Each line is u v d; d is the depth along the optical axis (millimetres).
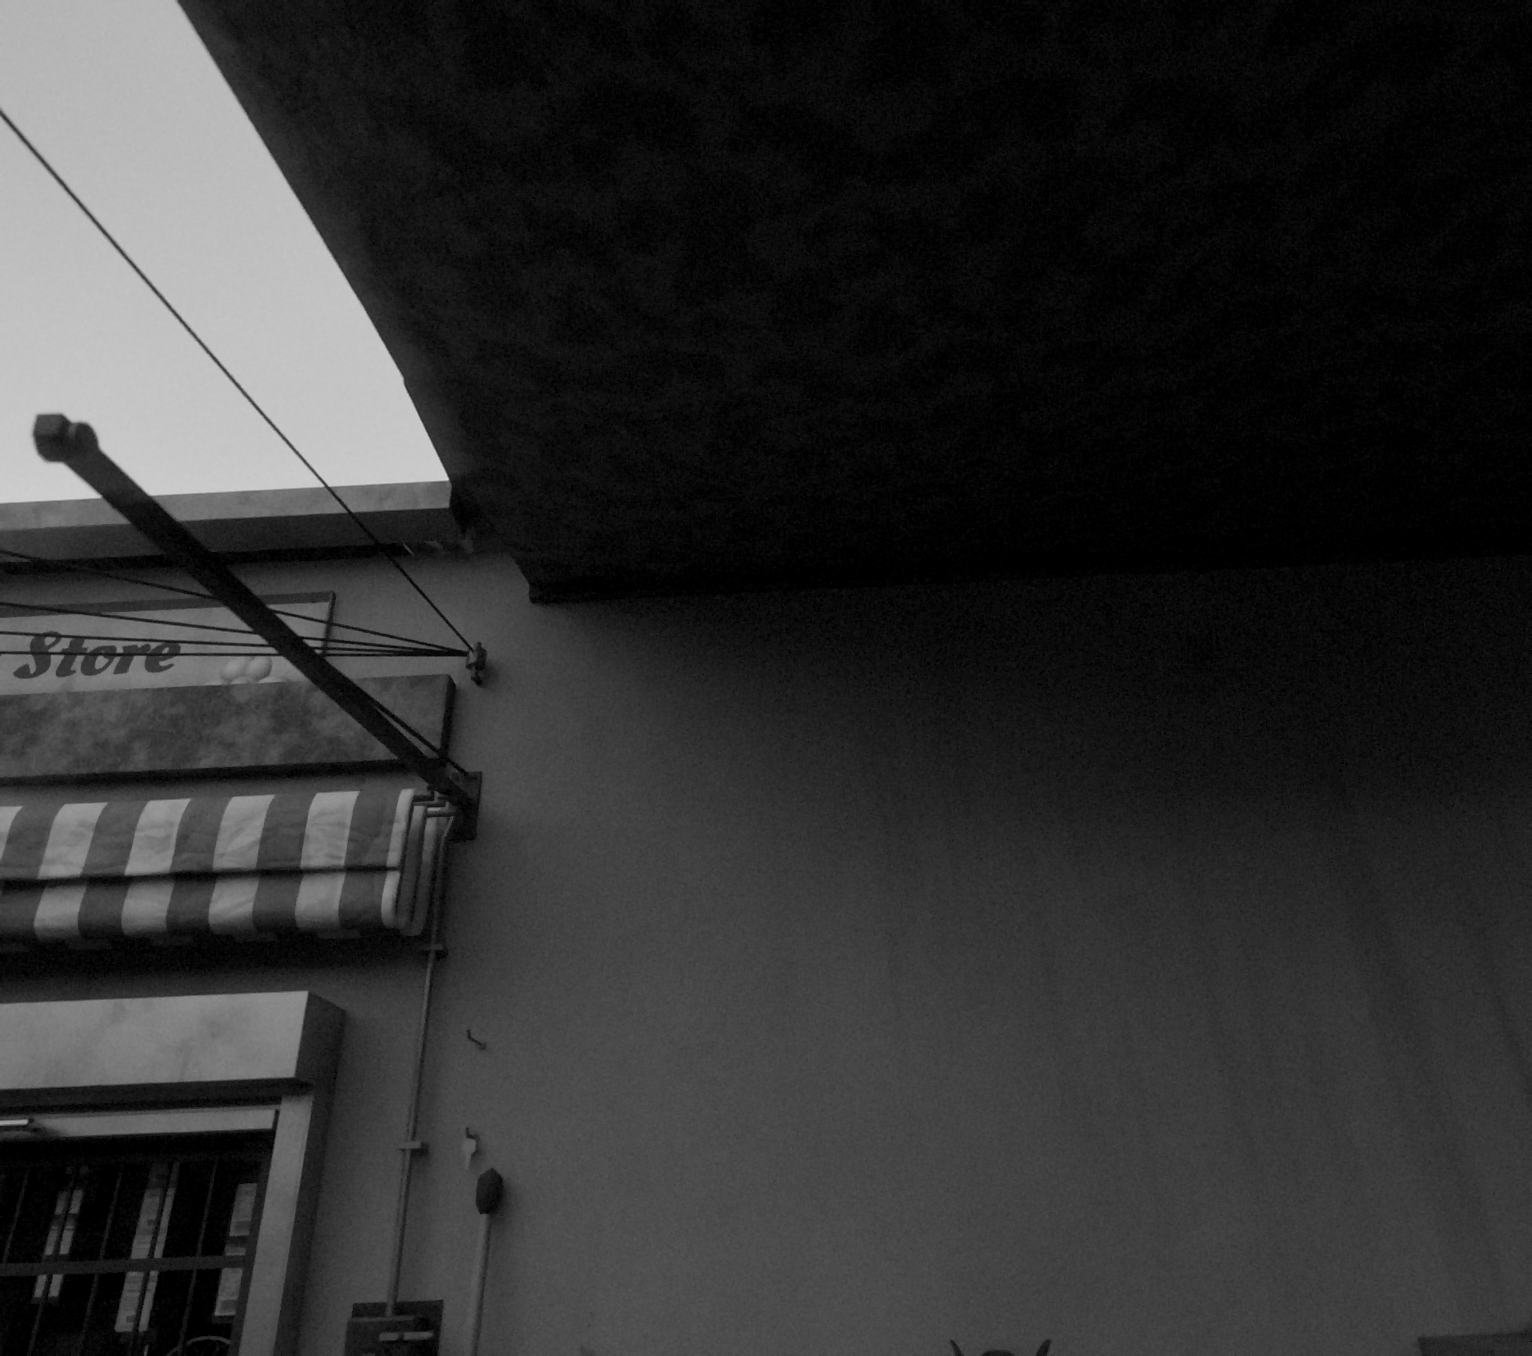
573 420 1700
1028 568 2415
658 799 2223
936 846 2153
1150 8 1034
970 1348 1755
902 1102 1933
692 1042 1995
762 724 2294
